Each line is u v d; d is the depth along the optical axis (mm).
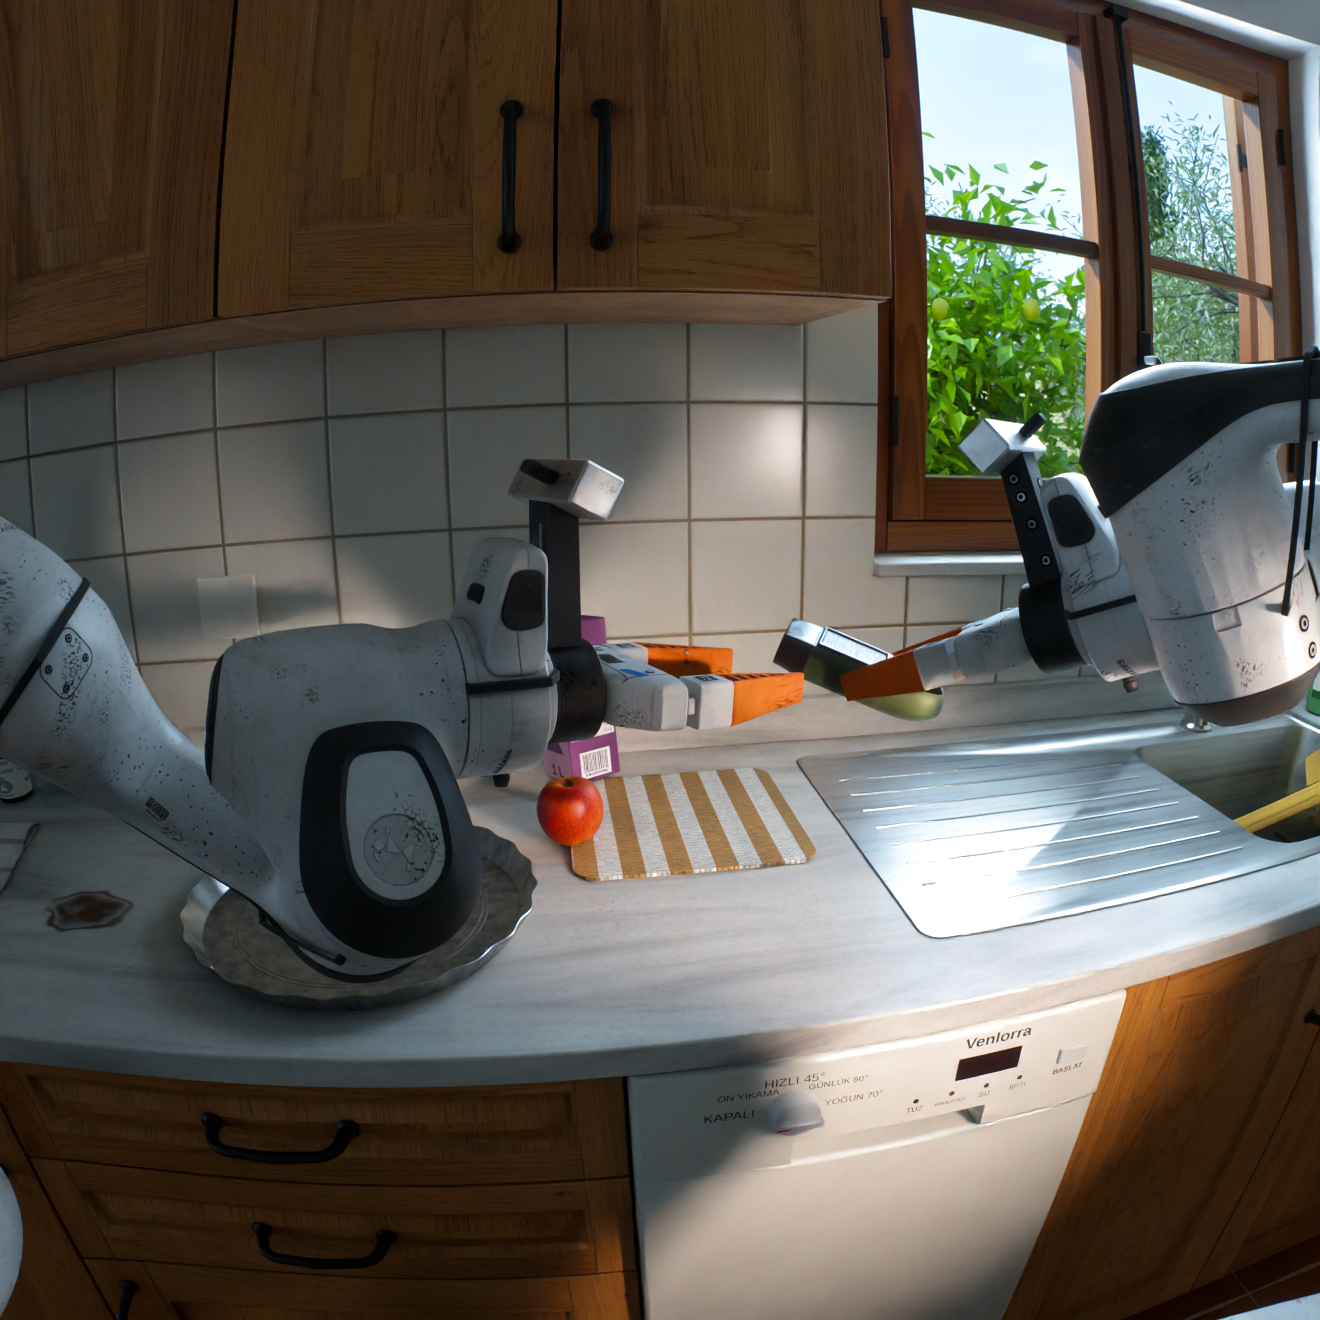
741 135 732
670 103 717
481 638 469
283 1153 610
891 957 741
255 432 1032
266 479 1051
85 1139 625
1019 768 1125
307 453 1052
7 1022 566
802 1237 746
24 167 617
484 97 685
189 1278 690
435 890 398
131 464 1009
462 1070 616
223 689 398
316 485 1064
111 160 631
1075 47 1112
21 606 344
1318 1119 943
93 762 402
